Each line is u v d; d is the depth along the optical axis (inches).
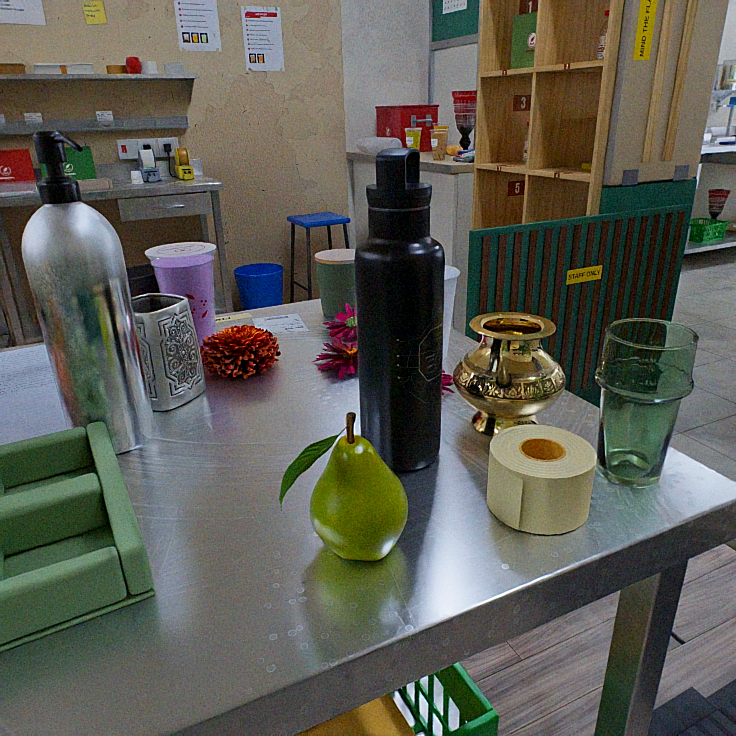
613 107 77.75
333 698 14.17
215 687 13.34
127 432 22.46
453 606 15.32
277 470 21.31
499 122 103.10
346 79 134.97
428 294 18.53
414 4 135.55
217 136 127.64
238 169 131.84
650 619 21.50
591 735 47.18
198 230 132.77
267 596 15.80
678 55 78.04
